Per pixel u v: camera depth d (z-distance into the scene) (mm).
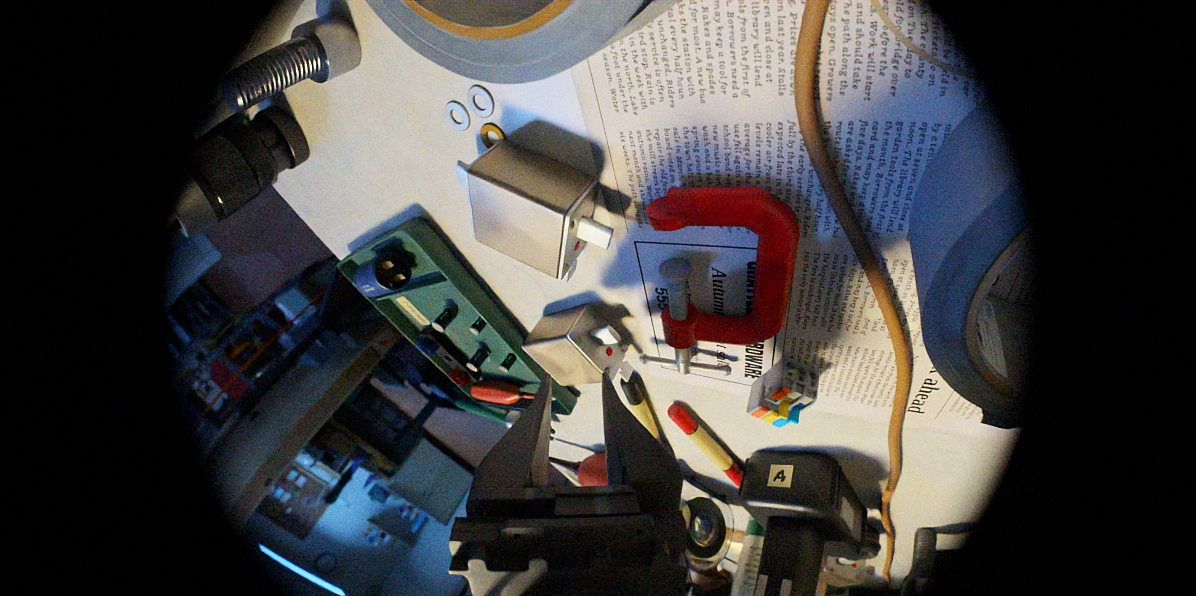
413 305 346
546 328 246
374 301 348
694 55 119
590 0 80
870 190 125
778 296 161
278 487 3878
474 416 3378
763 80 116
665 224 149
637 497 131
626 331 242
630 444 154
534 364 302
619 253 196
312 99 209
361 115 202
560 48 91
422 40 105
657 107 137
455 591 4008
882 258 139
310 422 1492
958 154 93
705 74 122
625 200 172
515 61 98
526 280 248
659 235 177
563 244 165
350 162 238
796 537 229
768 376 204
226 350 6358
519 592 120
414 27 103
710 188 143
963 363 104
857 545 245
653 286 203
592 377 240
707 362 229
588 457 405
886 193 123
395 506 4948
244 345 6094
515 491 130
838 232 140
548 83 147
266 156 217
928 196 105
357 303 2157
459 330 341
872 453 225
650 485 137
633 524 119
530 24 89
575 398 335
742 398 241
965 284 88
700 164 145
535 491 130
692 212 146
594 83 140
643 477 138
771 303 165
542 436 171
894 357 168
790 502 232
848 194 129
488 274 262
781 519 244
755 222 140
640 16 80
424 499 4754
